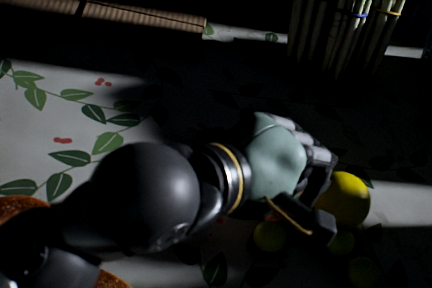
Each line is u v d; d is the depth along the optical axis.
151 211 0.456
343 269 0.799
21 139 0.804
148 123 0.883
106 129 0.854
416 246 0.860
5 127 0.810
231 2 1.151
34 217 0.460
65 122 0.843
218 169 0.525
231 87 0.986
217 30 1.080
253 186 0.556
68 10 0.996
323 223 0.543
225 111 0.944
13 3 0.972
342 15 0.986
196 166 0.525
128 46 0.981
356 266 0.767
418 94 1.110
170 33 1.026
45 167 0.783
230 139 0.568
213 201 0.513
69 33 0.971
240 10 1.141
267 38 1.104
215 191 0.519
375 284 0.796
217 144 0.548
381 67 1.137
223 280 0.740
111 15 1.017
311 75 1.064
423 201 0.925
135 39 0.991
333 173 0.825
